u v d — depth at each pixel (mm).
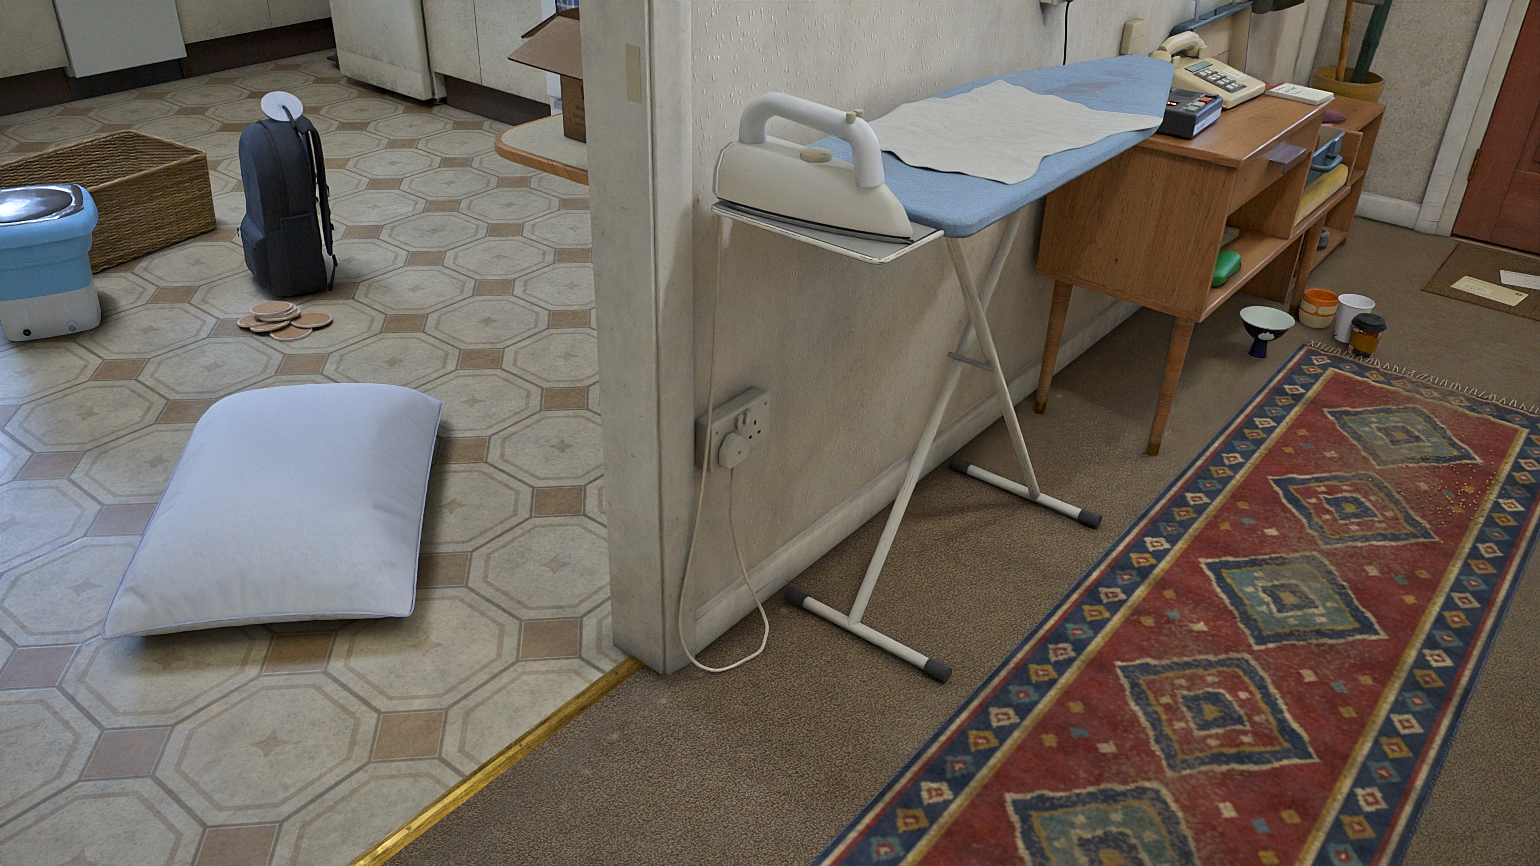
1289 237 2811
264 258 3184
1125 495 2548
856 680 2046
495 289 3339
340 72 4973
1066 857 1737
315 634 2109
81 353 2962
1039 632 2157
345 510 2149
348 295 3282
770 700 2000
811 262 1972
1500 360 3130
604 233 1691
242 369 2914
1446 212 3835
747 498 2068
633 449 1846
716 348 1772
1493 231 3775
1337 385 2979
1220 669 2086
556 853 1726
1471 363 3111
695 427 1871
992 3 2146
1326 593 2274
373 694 1987
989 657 2104
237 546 2068
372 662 2052
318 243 3219
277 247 3162
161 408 2748
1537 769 1913
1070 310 2962
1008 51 2254
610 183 1643
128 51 4731
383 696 1984
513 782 1836
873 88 1939
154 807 1777
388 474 2291
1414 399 2929
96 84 4759
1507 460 2699
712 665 2069
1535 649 2160
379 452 2325
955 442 2648
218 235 3613
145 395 2796
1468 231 3818
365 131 4490
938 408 2111
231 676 2015
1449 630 2191
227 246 3545
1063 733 1946
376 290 3314
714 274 1777
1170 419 2826
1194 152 2320
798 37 1740
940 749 1910
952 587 2268
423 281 3372
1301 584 2295
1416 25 3684
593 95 1596
